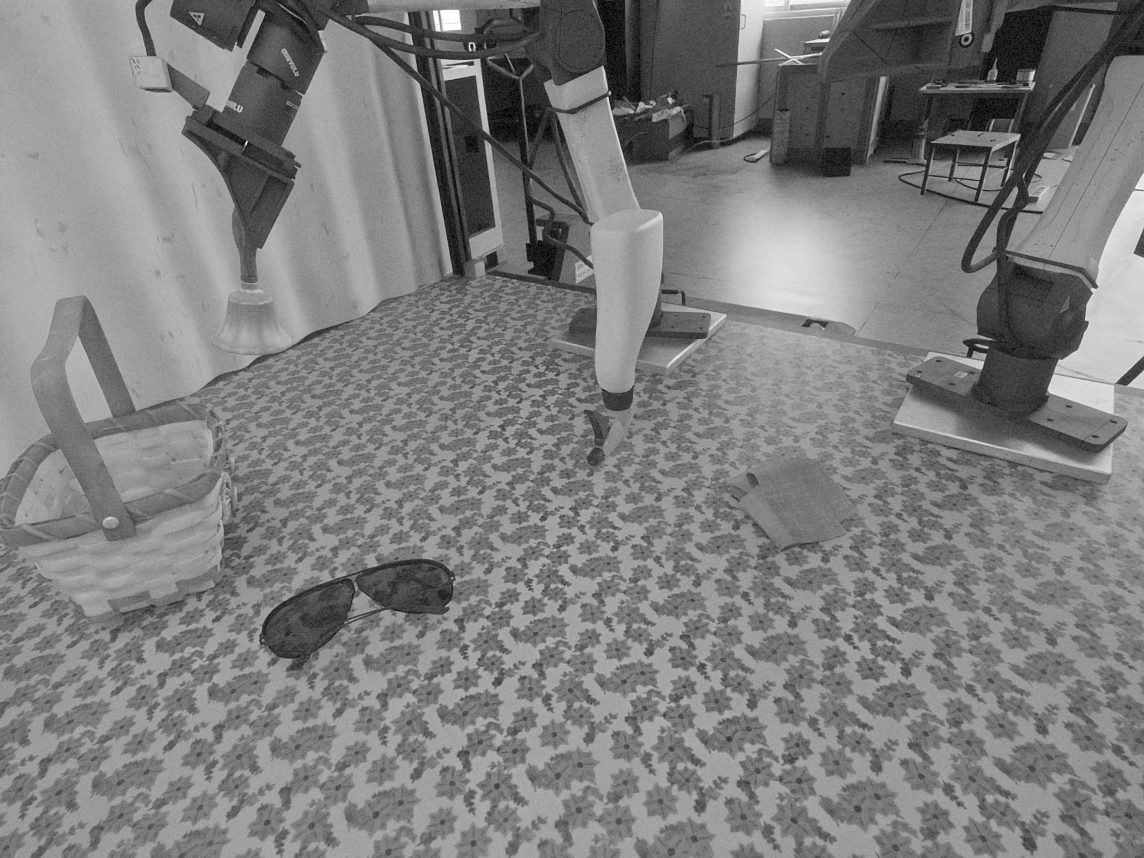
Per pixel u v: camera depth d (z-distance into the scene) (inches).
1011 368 26.03
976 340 27.29
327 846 15.17
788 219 165.72
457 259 47.73
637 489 25.58
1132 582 20.02
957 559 21.32
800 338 35.76
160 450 25.19
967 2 13.54
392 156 42.31
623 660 18.92
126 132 30.35
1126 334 101.38
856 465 25.89
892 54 14.05
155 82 22.14
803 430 28.22
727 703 17.54
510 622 20.40
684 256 147.18
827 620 19.62
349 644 20.12
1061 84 210.06
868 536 22.50
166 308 33.22
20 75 26.65
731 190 194.89
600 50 27.55
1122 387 29.55
